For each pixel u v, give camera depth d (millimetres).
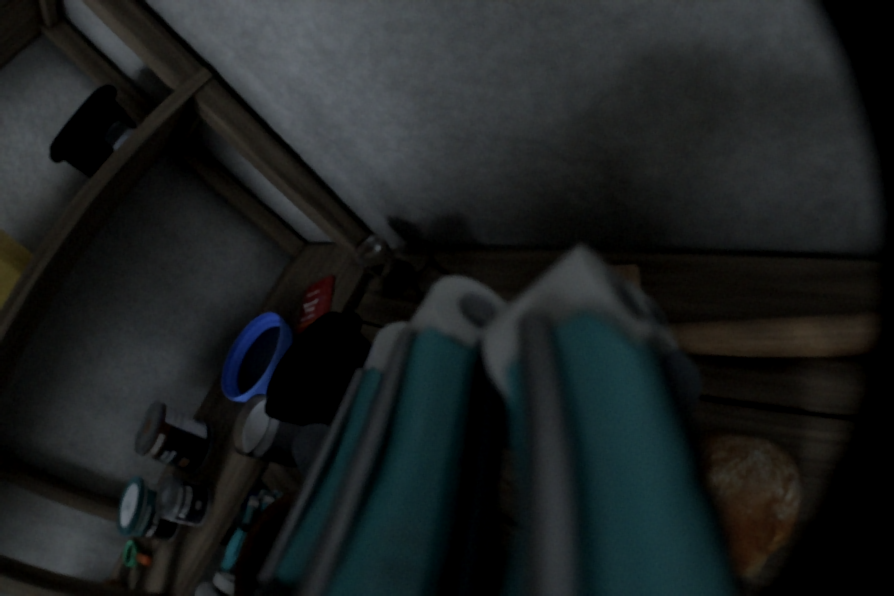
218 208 689
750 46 106
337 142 418
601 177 262
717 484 113
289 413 277
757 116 132
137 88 531
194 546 390
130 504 415
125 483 533
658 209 249
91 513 444
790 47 87
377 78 298
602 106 208
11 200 404
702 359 195
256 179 639
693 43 131
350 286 566
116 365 546
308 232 751
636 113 195
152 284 599
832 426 91
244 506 562
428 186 408
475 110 278
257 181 645
